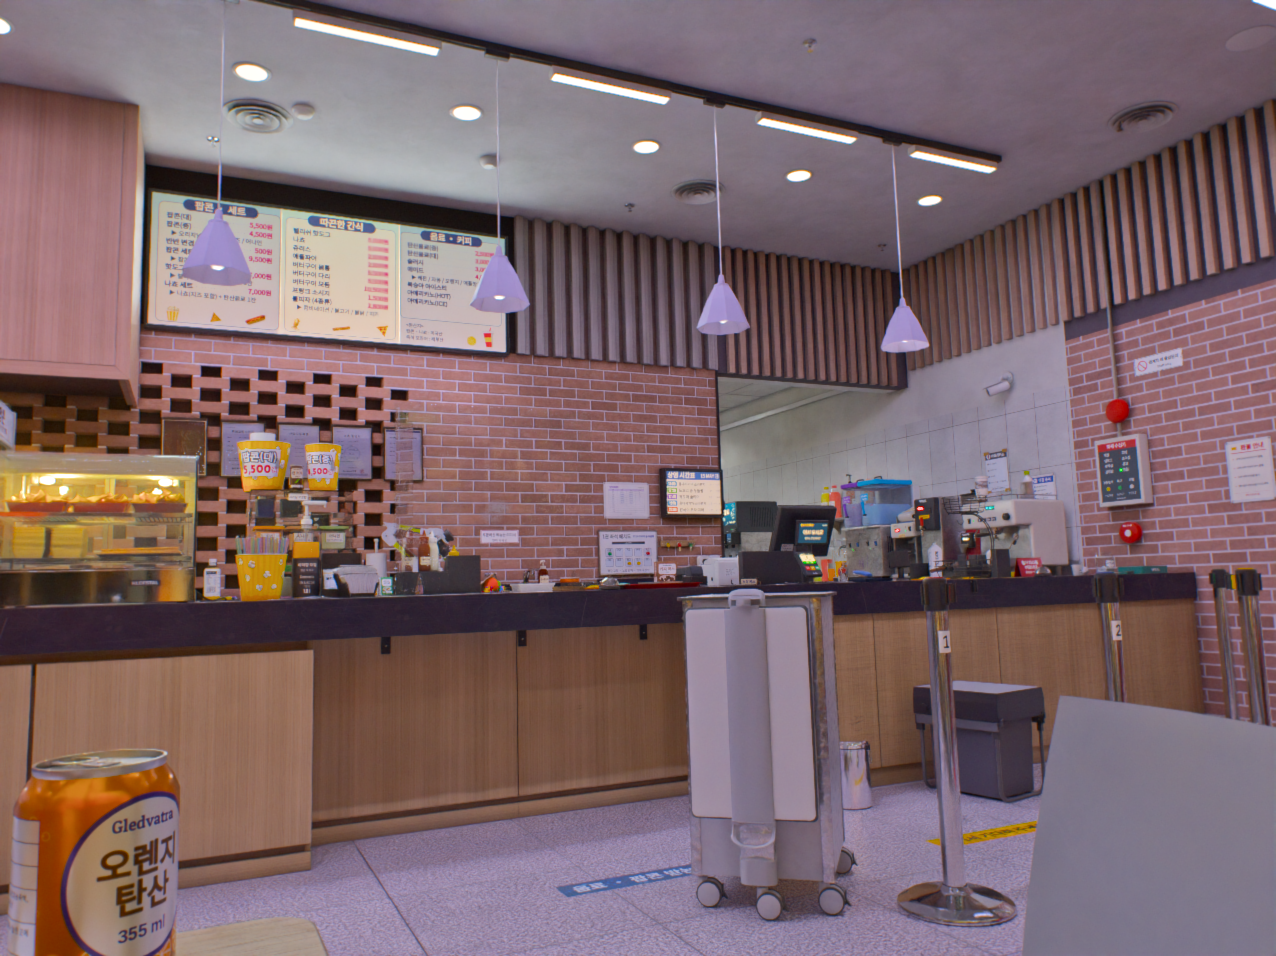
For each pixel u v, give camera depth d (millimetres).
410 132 4951
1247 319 4977
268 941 538
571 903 2759
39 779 411
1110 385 5717
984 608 4551
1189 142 5296
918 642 4357
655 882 2931
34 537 3143
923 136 5162
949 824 2635
